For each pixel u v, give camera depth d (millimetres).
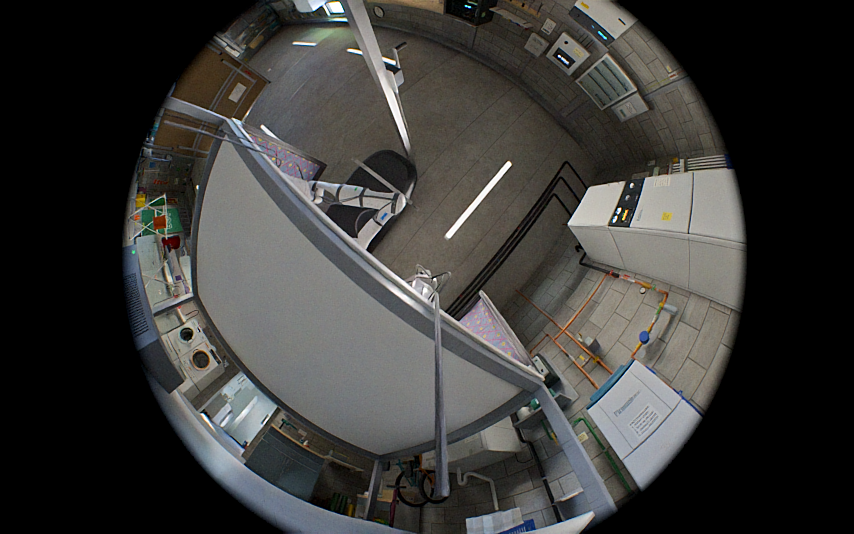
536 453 576
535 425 817
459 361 440
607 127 1232
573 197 2196
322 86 1783
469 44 1415
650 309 599
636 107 569
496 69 1630
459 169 2163
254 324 439
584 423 537
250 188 341
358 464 1321
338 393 487
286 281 399
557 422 275
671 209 353
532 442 715
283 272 393
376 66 461
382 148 2098
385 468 797
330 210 1660
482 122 2013
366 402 491
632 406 211
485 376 455
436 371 172
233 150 302
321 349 441
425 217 2287
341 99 1885
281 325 430
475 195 2229
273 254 383
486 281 2367
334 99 1875
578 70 844
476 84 1861
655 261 565
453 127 2039
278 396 544
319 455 966
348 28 1356
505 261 2397
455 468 721
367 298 404
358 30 232
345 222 1687
